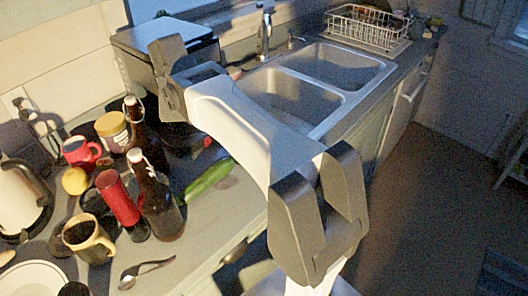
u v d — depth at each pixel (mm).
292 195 217
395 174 1926
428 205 1702
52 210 657
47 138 759
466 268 1341
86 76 802
